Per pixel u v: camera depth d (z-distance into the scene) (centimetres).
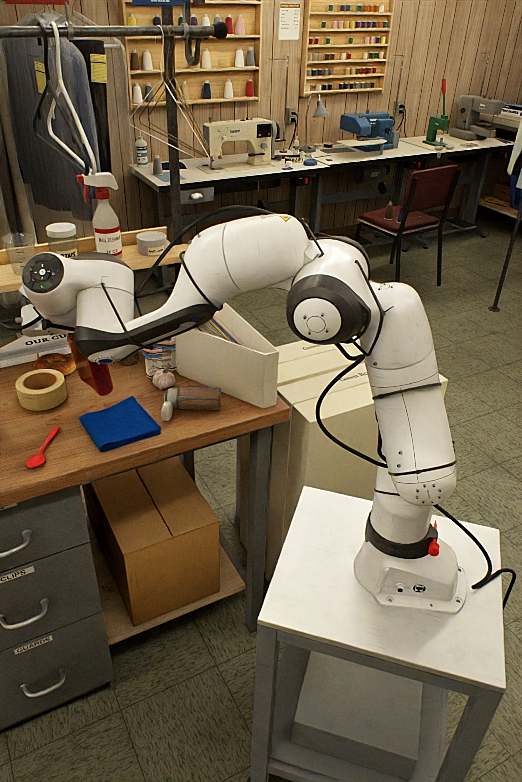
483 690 106.0
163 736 169.2
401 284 90.8
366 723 141.6
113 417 139.6
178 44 373.1
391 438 98.2
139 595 169.1
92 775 160.5
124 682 182.0
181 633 196.2
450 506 247.2
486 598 119.5
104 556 195.9
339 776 141.3
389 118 443.3
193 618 200.9
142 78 373.3
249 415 143.4
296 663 164.7
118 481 181.2
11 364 159.5
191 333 147.7
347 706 144.9
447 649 110.1
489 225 544.8
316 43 409.9
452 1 446.8
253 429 144.4
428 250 489.2
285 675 161.7
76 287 99.7
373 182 496.1
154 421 139.0
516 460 272.3
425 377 93.3
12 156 296.2
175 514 170.5
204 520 168.8
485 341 364.2
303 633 112.6
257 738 138.3
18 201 308.7
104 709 175.2
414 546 112.5
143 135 392.0
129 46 361.1
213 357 147.2
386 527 111.9
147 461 133.9
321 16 405.8
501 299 414.4
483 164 497.8
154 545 161.7
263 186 400.5
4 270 154.3
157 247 163.2
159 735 169.4
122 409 142.2
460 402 309.7
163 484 180.6
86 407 144.6
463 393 316.7
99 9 345.5
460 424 294.0
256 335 146.9
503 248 496.8
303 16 401.4
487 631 113.3
